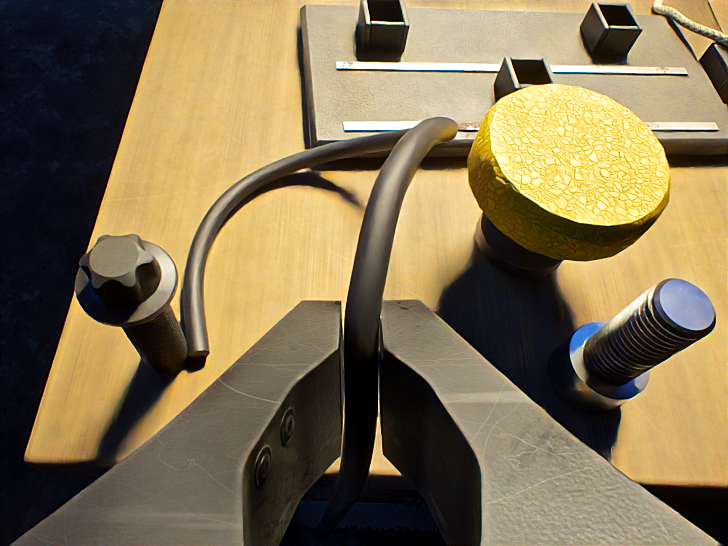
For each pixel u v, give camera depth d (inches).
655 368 8.77
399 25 10.53
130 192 9.29
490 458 2.97
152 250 6.19
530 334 8.82
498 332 8.78
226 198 9.09
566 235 7.01
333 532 38.56
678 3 13.87
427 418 3.73
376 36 10.68
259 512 3.25
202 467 2.92
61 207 48.90
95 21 60.93
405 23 10.56
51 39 58.84
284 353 3.96
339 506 6.36
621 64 11.67
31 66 56.64
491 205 7.49
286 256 9.02
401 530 32.32
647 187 7.33
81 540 2.50
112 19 61.39
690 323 6.22
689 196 10.68
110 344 7.98
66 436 7.31
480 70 11.02
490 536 2.52
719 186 10.90
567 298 9.23
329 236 9.31
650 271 9.70
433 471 3.73
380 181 4.73
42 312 44.00
